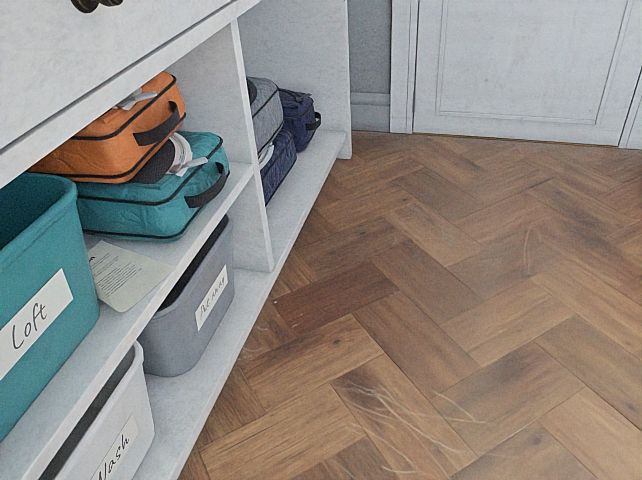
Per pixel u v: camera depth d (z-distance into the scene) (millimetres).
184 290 697
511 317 939
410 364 870
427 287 1016
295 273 1074
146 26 486
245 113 760
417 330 929
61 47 388
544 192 1253
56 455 676
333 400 824
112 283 601
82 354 517
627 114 1349
